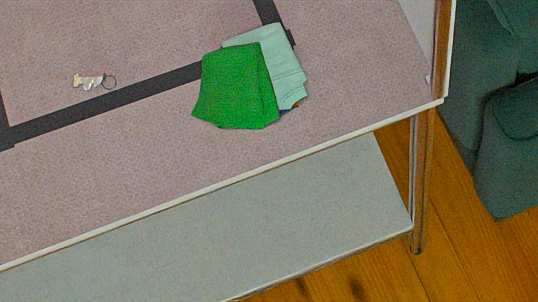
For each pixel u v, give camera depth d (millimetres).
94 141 1801
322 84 1837
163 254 2372
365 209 2406
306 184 2435
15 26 1902
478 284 2557
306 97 1827
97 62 1866
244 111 1799
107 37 1887
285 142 1791
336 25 1886
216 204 2420
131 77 1852
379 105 1817
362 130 1807
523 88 2098
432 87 1783
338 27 1885
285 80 1817
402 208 2405
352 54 1861
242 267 2354
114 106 1828
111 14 1908
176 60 1864
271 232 2388
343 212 2404
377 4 1903
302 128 1802
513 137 2057
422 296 2547
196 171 1773
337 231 2385
